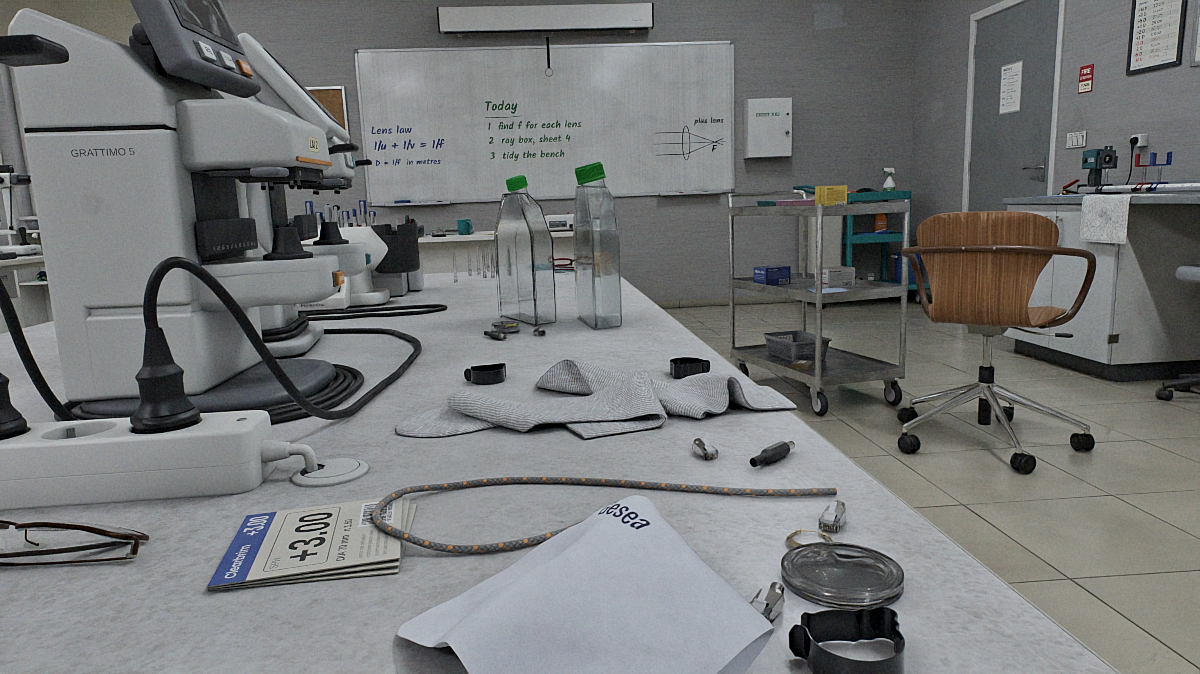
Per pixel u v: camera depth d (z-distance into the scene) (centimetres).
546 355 87.9
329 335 107.9
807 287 355.2
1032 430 298.5
